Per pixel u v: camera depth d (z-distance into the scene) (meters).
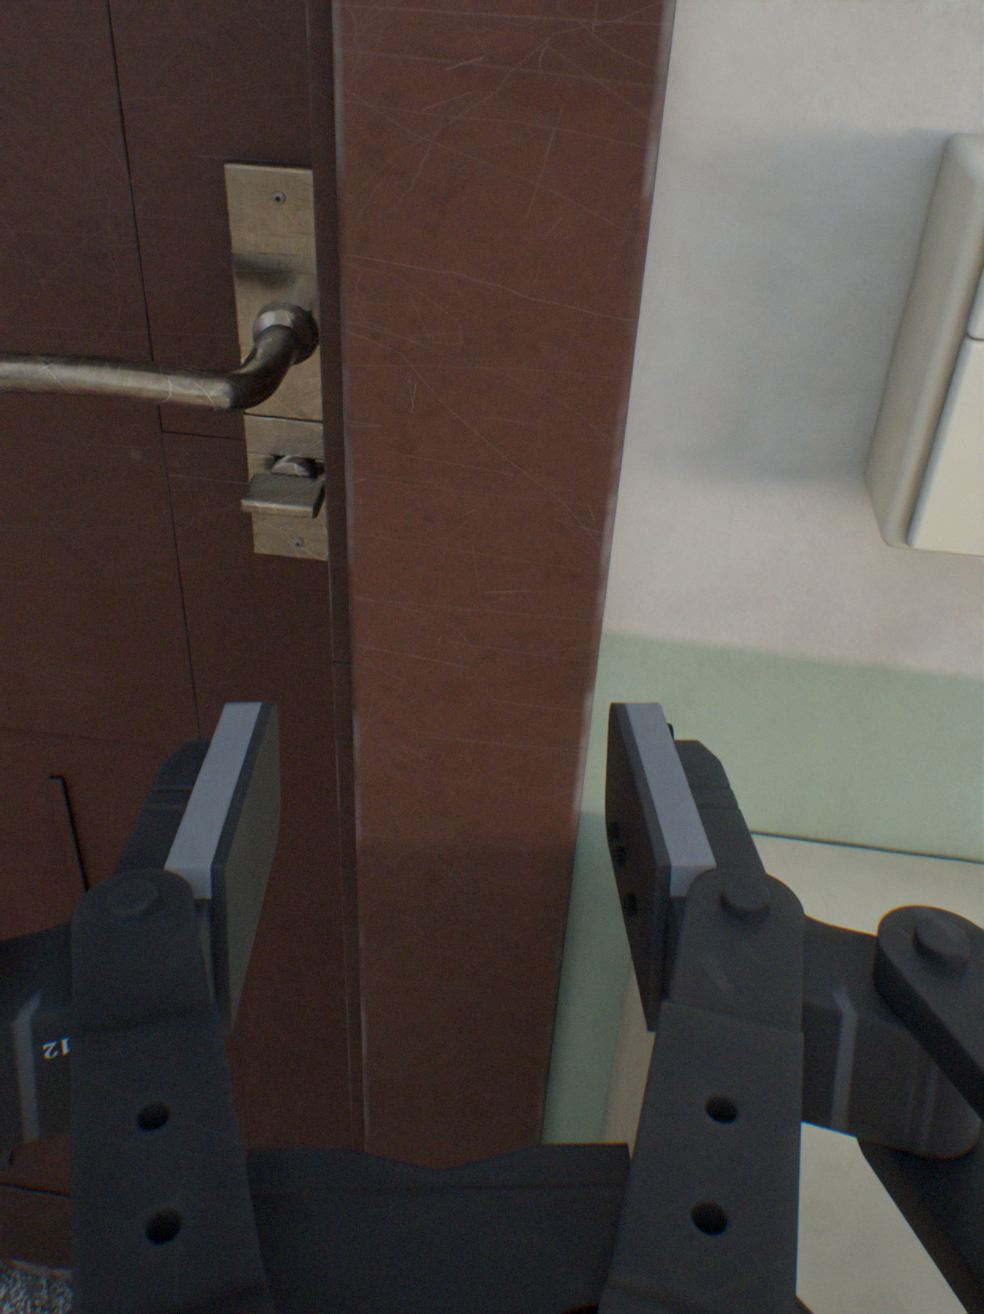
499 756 0.309
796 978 0.105
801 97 0.222
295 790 0.631
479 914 0.344
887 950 0.109
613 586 0.289
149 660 0.595
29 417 0.525
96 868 0.695
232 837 0.126
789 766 0.312
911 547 0.234
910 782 0.310
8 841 0.693
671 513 0.276
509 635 0.286
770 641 0.291
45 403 0.520
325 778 0.623
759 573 0.281
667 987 0.124
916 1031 0.104
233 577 0.558
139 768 0.643
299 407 0.496
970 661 0.286
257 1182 0.087
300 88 0.430
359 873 0.342
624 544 0.282
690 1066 0.090
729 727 0.308
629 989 0.352
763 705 0.303
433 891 0.341
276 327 0.463
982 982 0.105
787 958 0.108
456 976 0.361
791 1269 0.074
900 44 0.215
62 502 0.548
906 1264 0.234
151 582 0.567
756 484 0.268
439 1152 0.416
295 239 0.456
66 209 0.469
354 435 0.262
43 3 0.427
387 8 0.213
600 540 0.268
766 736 0.308
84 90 0.442
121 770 0.646
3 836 0.691
